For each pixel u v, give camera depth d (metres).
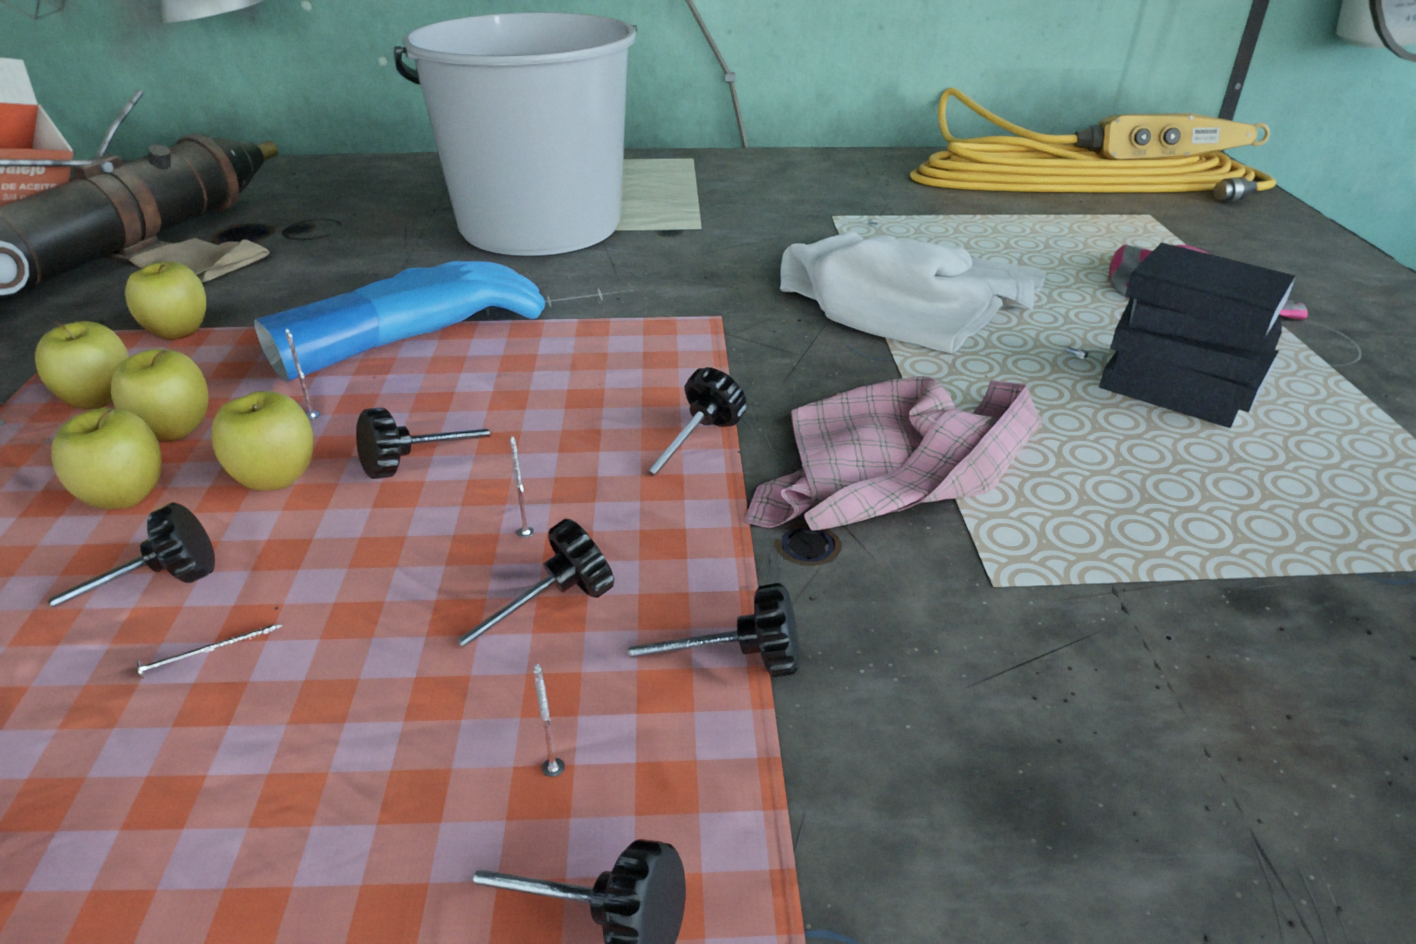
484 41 1.198
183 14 1.239
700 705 0.579
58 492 0.753
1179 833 0.507
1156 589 0.669
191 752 0.545
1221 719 0.572
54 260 1.049
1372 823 0.510
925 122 1.557
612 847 0.499
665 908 0.436
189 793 0.522
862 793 0.529
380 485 0.764
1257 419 0.857
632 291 1.074
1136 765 0.544
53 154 1.073
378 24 1.420
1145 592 0.666
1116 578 0.677
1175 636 0.630
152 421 0.778
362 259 1.150
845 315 0.991
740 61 1.484
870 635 0.631
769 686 0.592
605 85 1.067
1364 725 0.567
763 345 0.968
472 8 1.415
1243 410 0.822
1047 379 0.913
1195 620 0.643
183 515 0.653
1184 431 0.839
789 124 1.548
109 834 0.499
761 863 0.492
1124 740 0.559
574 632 0.630
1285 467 0.793
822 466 0.763
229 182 1.233
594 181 1.127
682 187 1.368
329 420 0.844
